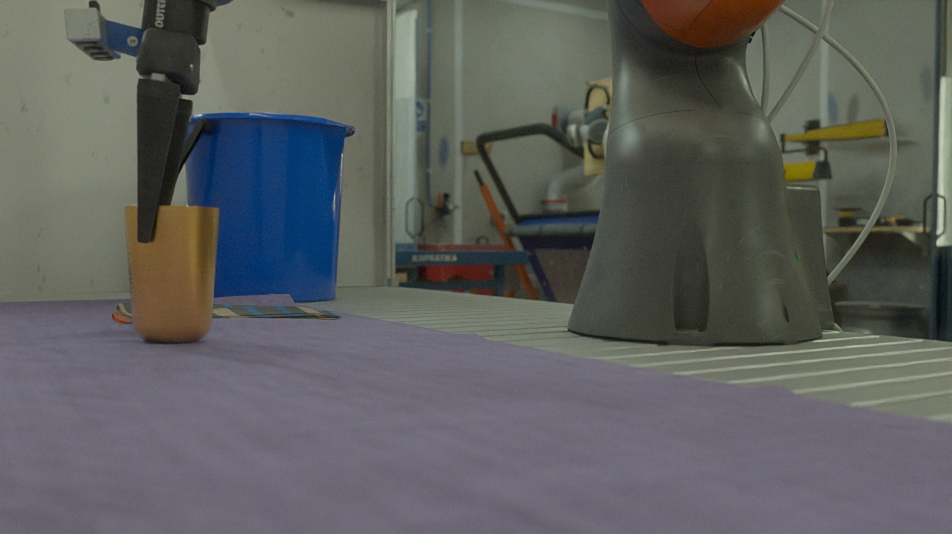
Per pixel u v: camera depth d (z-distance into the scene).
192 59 0.709
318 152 1.269
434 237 5.026
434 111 5.005
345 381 0.535
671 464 0.336
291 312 0.952
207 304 0.735
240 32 1.623
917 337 4.120
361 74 1.756
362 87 1.758
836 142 4.835
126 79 1.533
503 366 0.604
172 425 0.403
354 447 0.361
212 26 1.605
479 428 0.400
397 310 1.127
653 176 0.789
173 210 0.705
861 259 4.707
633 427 0.404
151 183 0.692
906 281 4.483
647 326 0.760
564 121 5.388
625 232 0.802
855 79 4.728
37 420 0.413
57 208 1.468
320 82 1.720
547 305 1.236
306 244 1.266
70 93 1.478
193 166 1.261
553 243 3.945
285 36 1.677
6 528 0.256
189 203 1.283
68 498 0.287
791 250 0.798
